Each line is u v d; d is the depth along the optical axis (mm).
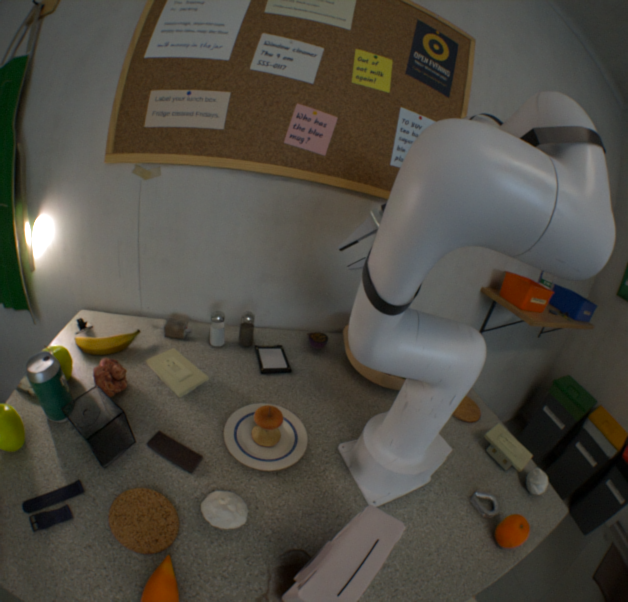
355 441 428
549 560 468
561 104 101
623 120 599
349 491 339
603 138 663
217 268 646
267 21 385
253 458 355
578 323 779
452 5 388
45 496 169
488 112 574
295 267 687
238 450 362
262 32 398
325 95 499
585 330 1157
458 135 112
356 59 464
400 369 270
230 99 466
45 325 584
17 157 355
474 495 321
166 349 550
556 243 113
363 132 554
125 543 177
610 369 913
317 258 689
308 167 572
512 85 532
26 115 311
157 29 331
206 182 550
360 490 342
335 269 712
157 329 607
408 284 177
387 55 465
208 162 516
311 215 636
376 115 539
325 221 649
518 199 108
